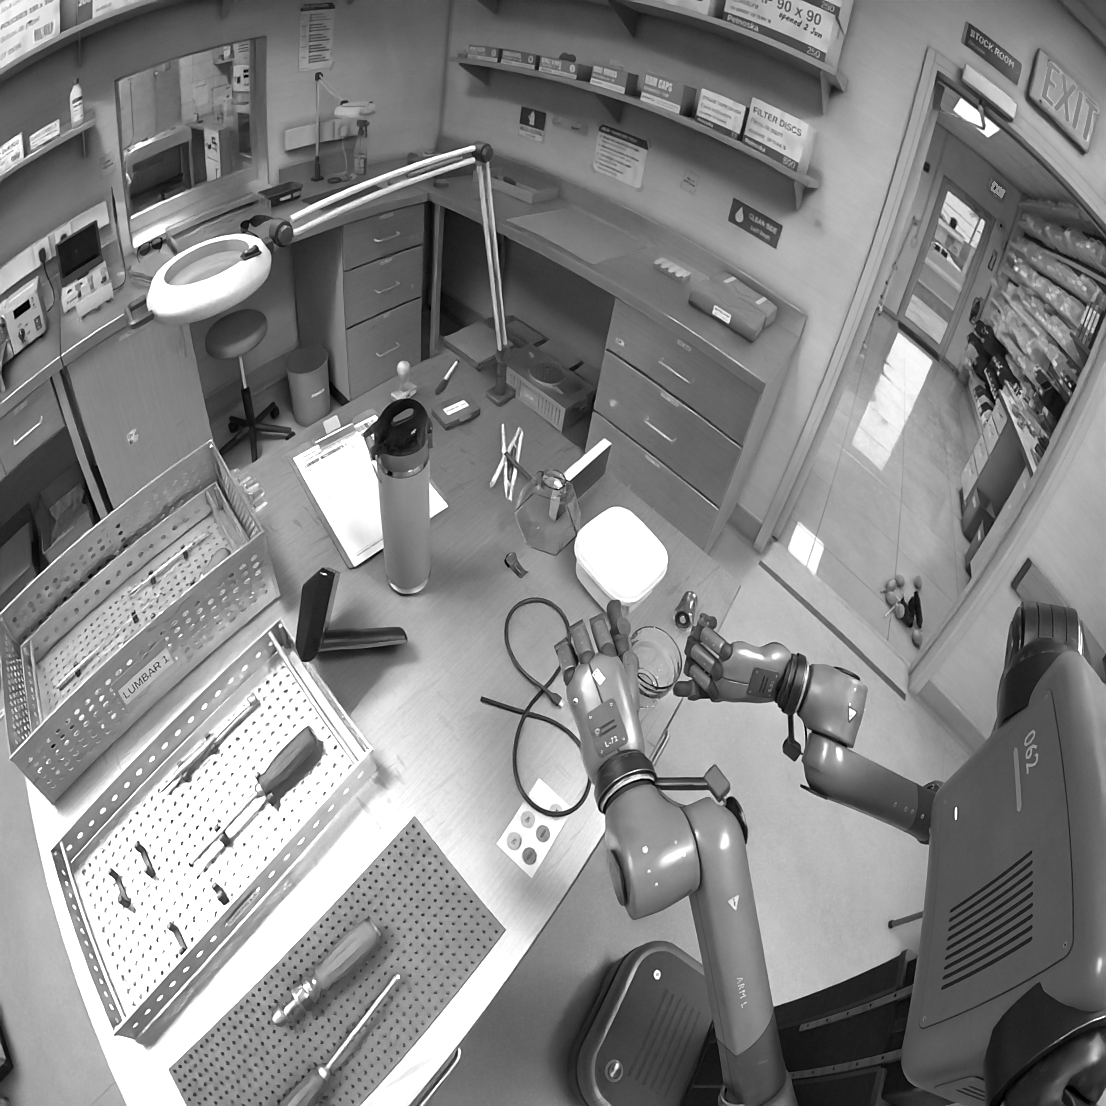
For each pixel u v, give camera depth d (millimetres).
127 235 1479
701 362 1687
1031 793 253
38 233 1057
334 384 2503
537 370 2478
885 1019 467
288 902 495
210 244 510
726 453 1763
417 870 558
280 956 454
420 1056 430
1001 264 5020
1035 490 1380
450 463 1005
